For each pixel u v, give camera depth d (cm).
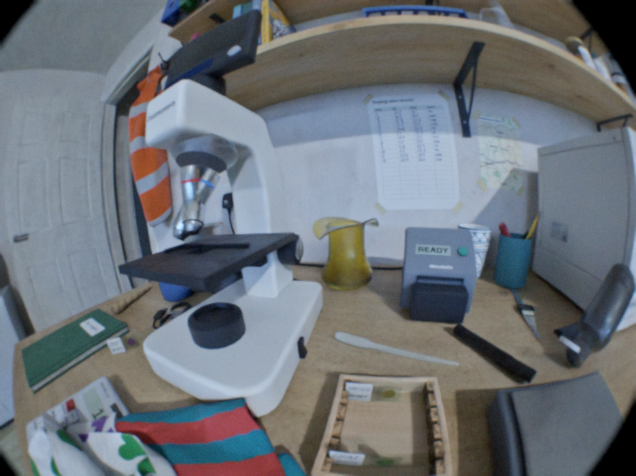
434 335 23.1
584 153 11.1
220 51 14.4
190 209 16.5
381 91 43.2
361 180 51.5
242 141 20.2
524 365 11.5
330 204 56.1
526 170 32.7
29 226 60.5
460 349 19.3
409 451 9.7
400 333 25.0
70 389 11.7
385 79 39.5
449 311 23.9
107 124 108.9
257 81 40.0
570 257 18.4
